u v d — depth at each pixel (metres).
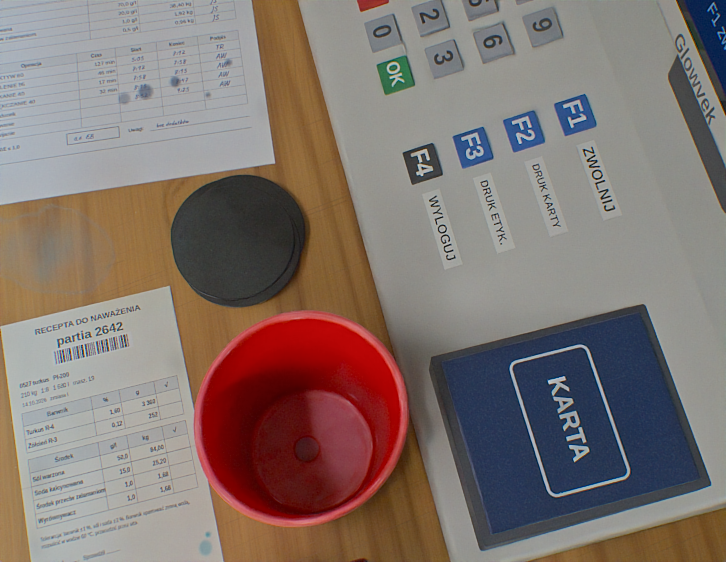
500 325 0.578
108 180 0.650
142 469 0.585
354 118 0.636
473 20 0.641
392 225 0.609
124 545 0.570
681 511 0.530
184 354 0.610
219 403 0.523
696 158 0.592
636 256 0.575
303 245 0.634
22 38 0.689
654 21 0.625
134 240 0.636
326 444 0.581
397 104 0.633
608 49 0.619
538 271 0.583
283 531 0.573
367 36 0.649
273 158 0.655
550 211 0.592
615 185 0.591
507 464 0.532
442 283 0.592
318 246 0.634
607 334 0.557
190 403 0.598
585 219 0.588
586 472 0.531
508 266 0.588
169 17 0.694
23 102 0.671
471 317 0.582
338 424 0.586
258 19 0.693
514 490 0.528
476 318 0.582
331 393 0.593
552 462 0.533
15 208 0.645
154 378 0.604
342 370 0.563
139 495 0.580
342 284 0.625
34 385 0.603
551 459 0.533
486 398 0.545
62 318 0.618
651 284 0.569
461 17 0.644
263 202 0.635
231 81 0.675
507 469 0.532
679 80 0.595
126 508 0.577
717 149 0.567
